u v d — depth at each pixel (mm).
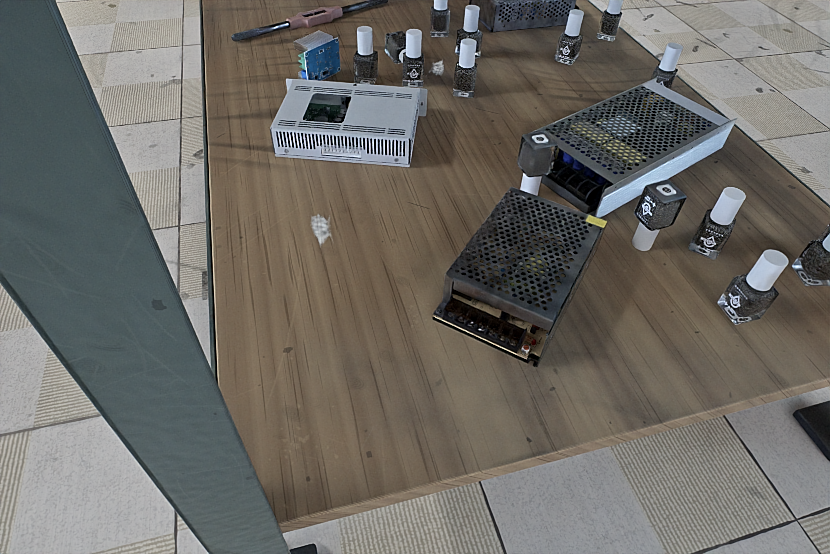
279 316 481
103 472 580
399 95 664
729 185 632
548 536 554
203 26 860
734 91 1185
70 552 527
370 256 534
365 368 448
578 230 507
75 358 191
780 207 609
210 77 753
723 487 594
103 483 572
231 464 272
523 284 481
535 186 588
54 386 646
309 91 663
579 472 600
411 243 548
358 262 528
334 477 387
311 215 570
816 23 1455
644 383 448
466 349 465
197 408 232
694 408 434
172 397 222
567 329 483
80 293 172
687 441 629
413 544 544
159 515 553
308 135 610
